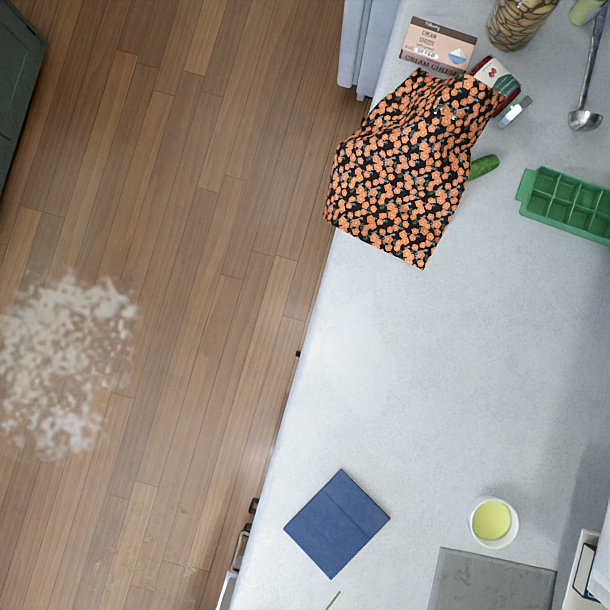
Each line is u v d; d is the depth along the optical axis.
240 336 1.923
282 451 1.000
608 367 1.007
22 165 1.950
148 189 1.946
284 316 1.926
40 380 1.916
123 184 1.947
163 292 1.930
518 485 0.998
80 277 1.932
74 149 1.953
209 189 1.946
